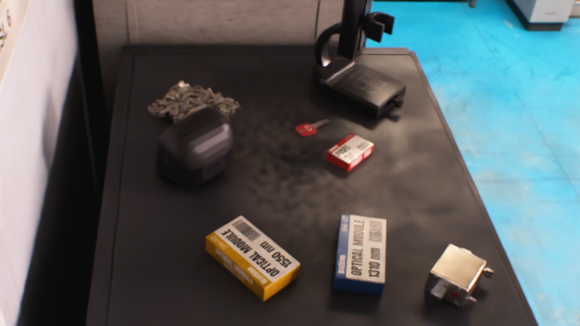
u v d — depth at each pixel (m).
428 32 3.919
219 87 1.034
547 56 3.802
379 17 0.964
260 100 1.016
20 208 0.739
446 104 3.402
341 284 0.753
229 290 0.751
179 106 0.976
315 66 1.050
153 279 0.756
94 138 1.281
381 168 0.918
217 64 1.080
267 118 0.984
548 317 2.460
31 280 0.782
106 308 0.723
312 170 0.907
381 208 0.861
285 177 0.893
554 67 3.721
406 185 0.896
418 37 3.870
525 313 0.753
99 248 0.784
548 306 2.497
